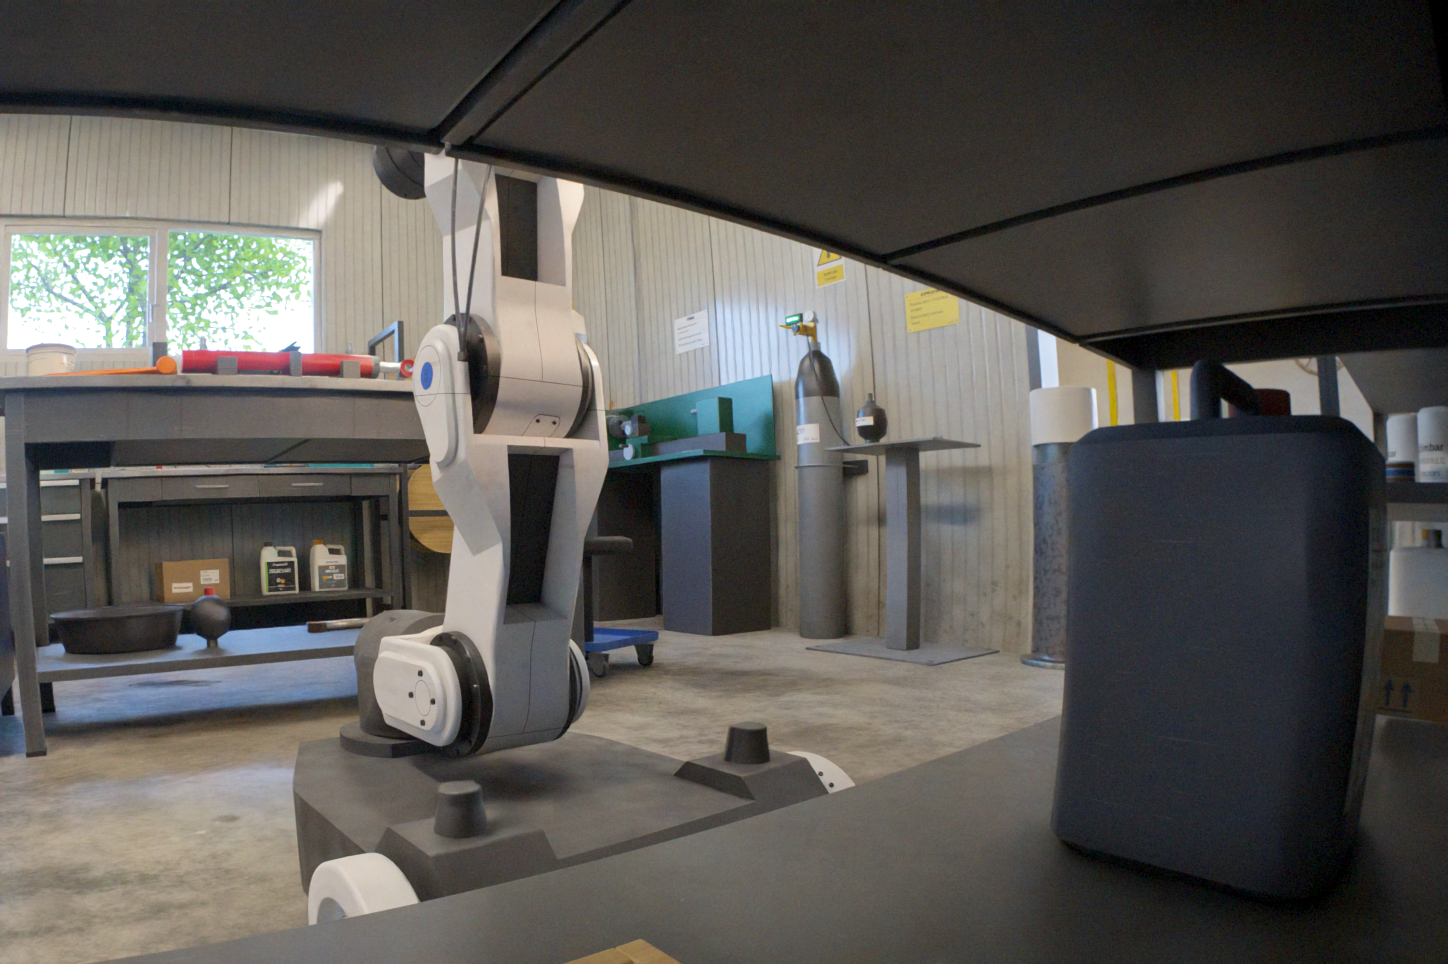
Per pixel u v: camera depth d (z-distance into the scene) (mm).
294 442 2142
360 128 492
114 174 4205
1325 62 260
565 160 558
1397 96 255
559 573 903
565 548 889
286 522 4887
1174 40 299
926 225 641
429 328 5199
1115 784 504
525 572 916
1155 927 410
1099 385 9597
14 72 370
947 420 2975
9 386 1636
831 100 446
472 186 786
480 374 809
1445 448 813
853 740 1702
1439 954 276
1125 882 480
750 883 565
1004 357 2703
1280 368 7203
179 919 953
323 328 4883
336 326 4919
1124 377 9232
